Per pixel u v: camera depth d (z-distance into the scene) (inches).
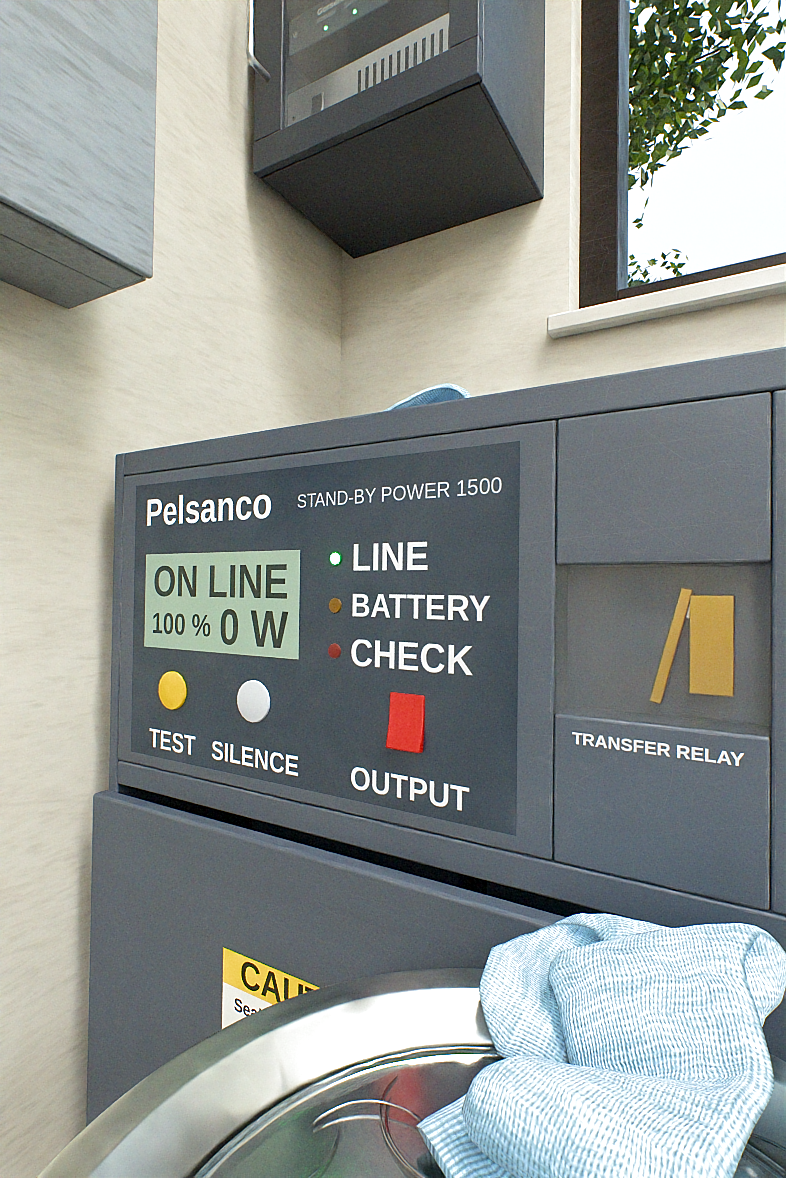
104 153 16.91
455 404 14.36
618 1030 8.98
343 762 15.72
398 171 26.70
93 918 19.77
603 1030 9.08
